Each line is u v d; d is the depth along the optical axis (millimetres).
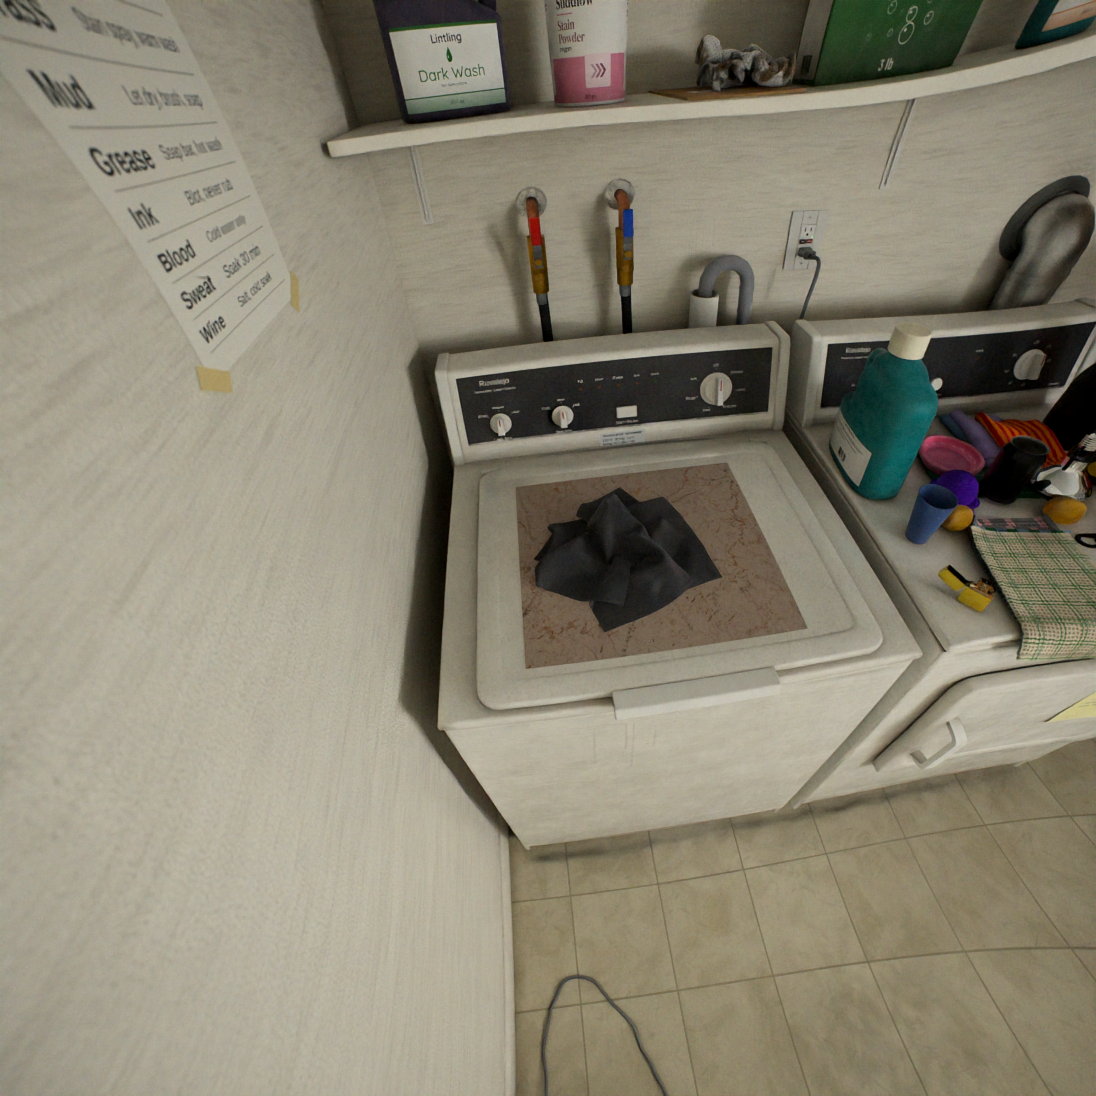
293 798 406
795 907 1178
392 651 720
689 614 738
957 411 1004
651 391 996
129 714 260
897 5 642
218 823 314
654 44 762
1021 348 994
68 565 237
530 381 967
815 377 997
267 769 378
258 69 486
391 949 539
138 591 278
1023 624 679
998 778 1336
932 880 1189
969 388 1035
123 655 262
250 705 371
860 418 854
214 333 374
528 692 672
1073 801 1288
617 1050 1027
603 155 872
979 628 696
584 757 805
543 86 787
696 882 1239
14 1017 208
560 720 692
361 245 761
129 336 290
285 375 491
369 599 660
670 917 1189
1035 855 1212
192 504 335
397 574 793
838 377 1004
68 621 234
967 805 1297
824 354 978
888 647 691
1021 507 857
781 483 913
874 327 982
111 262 283
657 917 1191
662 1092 984
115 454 272
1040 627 676
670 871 1264
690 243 1003
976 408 1068
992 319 988
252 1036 321
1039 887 1170
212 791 313
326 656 514
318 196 602
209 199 379
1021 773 1341
